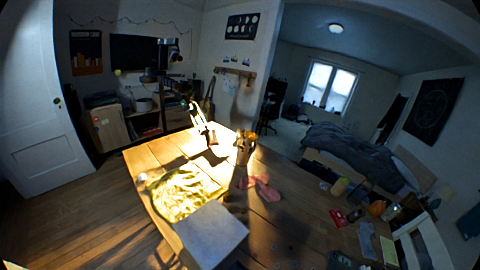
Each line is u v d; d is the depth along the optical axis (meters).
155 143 0.674
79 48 0.703
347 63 2.946
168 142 0.712
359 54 2.295
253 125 1.967
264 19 1.277
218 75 2.052
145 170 0.489
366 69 2.633
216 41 1.839
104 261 0.401
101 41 0.885
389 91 2.358
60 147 0.598
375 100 2.729
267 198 0.489
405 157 1.329
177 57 0.793
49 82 0.382
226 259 0.273
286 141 2.648
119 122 1.227
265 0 1.156
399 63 1.487
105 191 0.861
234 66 1.802
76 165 0.767
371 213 0.420
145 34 1.297
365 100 2.941
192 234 0.213
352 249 0.288
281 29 2.730
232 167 0.638
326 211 0.457
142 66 1.454
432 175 0.656
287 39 3.388
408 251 0.174
